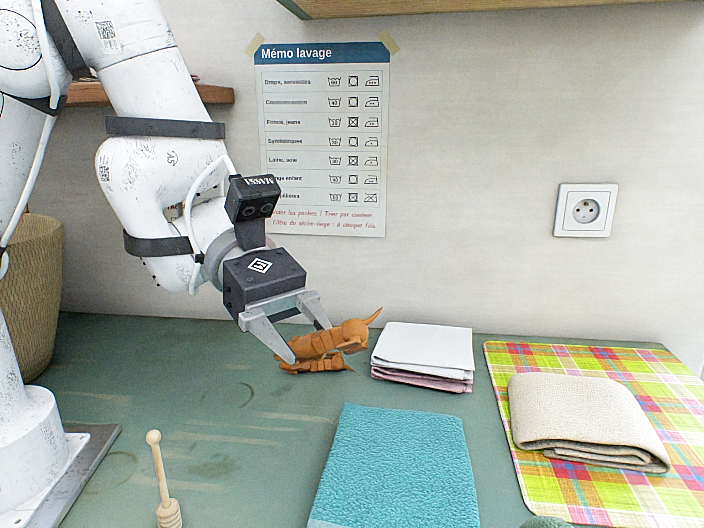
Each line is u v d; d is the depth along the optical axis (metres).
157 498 0.454
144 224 0.429
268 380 0.652
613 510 0.428
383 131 0.696
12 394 0.431
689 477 0.464
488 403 0.592
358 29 0.656
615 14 0.603
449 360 0.629
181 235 0.462
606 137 0.653
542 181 0.686
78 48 0.378
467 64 0.649
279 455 0.508
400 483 0.440
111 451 0.519
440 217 0.727
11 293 0.569
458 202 0.715
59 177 0.806
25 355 0.622
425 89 0.668
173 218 0.798
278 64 0.687
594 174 0.672
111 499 0.454
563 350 0.713
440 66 0.655
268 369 0.680
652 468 0.470
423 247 0.748
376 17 0.647
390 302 0.789
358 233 0.753
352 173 0.724
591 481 0.462
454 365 0.615
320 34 0.666
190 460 0.503
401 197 0.726
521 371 0.658
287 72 0.689
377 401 0.600
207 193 0.774
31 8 0.351
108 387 0.642
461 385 0.614
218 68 0.703
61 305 0.898
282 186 0.749
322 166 0.728
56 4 0.354
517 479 0.469
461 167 0.697
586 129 0.654
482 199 0.708
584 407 0.524
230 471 0.487
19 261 0.563
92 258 0.852
